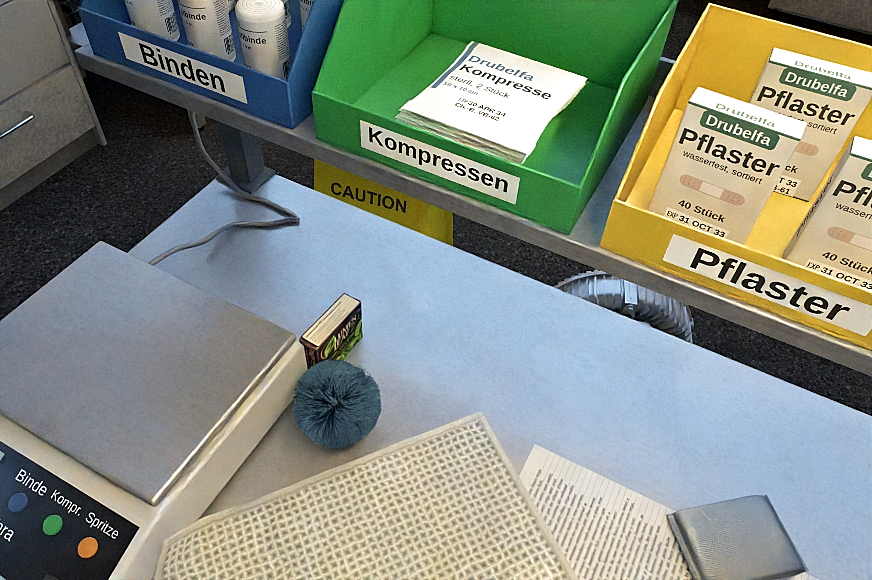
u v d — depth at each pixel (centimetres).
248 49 62.7
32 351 72.9
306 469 76.7
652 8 62.4
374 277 96.0
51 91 222.1
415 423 81.2
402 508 73.9
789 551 70.9
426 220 142.3
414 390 84.2
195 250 97.8
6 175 219.1
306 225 102.2
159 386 70.8
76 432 67.0
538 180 53.5
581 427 81.8
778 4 330.6
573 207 53.6
